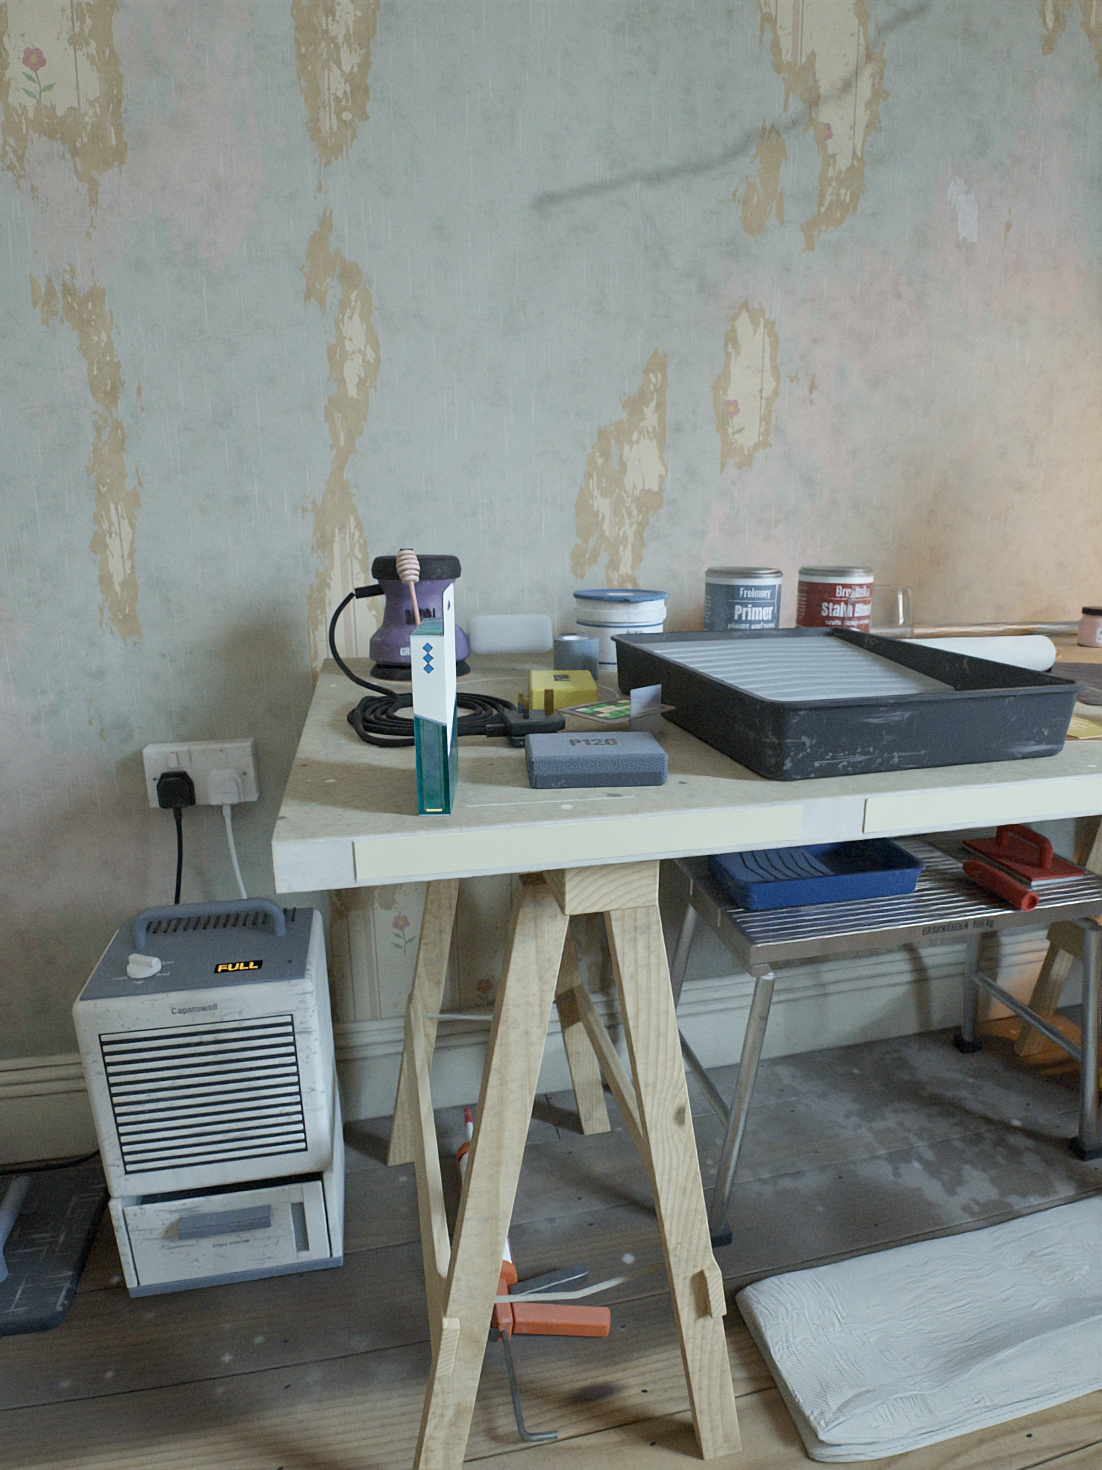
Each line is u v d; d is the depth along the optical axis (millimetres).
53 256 994
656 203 1136
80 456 1057
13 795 1142
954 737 635
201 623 1143
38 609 1091
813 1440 861
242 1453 854
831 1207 1190
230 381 1076
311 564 1156
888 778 619
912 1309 1005
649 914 662
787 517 1295
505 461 1180
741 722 638
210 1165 999
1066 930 1462
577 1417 899
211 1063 965
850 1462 845
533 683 853
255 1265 1050
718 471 1252
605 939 1411
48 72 943
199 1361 956
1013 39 1185
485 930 1357
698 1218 756
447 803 540
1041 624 1373
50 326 1013
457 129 1059
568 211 1114
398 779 618
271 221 1039
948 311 1270
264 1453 855
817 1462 846
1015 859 1243
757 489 1273
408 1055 1154
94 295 1015
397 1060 1356
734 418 1237
